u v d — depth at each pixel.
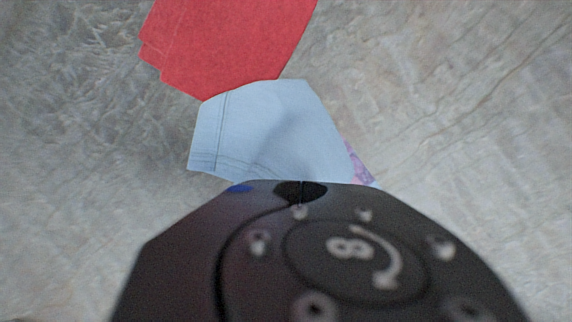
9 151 0.239
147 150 0.224
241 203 0.053
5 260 0.256
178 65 0.204
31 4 0.218
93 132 0.228
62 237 0.245
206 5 0.196
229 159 0.214
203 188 0.224
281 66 0.194
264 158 0.158
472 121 0.194
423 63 0.193
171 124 0.219
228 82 0.202
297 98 0.183
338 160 0.170
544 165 0.193
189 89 0.208
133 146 0.225
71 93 0.225
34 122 0.232
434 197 0.204
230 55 0.199
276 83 0.187
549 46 0.182
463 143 0.197
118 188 0.232
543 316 0.208
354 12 0.193
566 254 0.200
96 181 0.234
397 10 0.190
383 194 0.067
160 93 0.217
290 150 0.154
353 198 0.061
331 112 0.204
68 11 0.216
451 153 0.199
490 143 0.195
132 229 0.236
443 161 0.200
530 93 0.188
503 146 0.194
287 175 0.145
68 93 0.225
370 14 0.192
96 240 0.242
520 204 0.198
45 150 0.235
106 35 0.215
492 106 0.191
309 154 0.153
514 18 0.182
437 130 0.198
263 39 0.195
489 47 0.187
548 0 0.179
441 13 0.187
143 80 0.217
